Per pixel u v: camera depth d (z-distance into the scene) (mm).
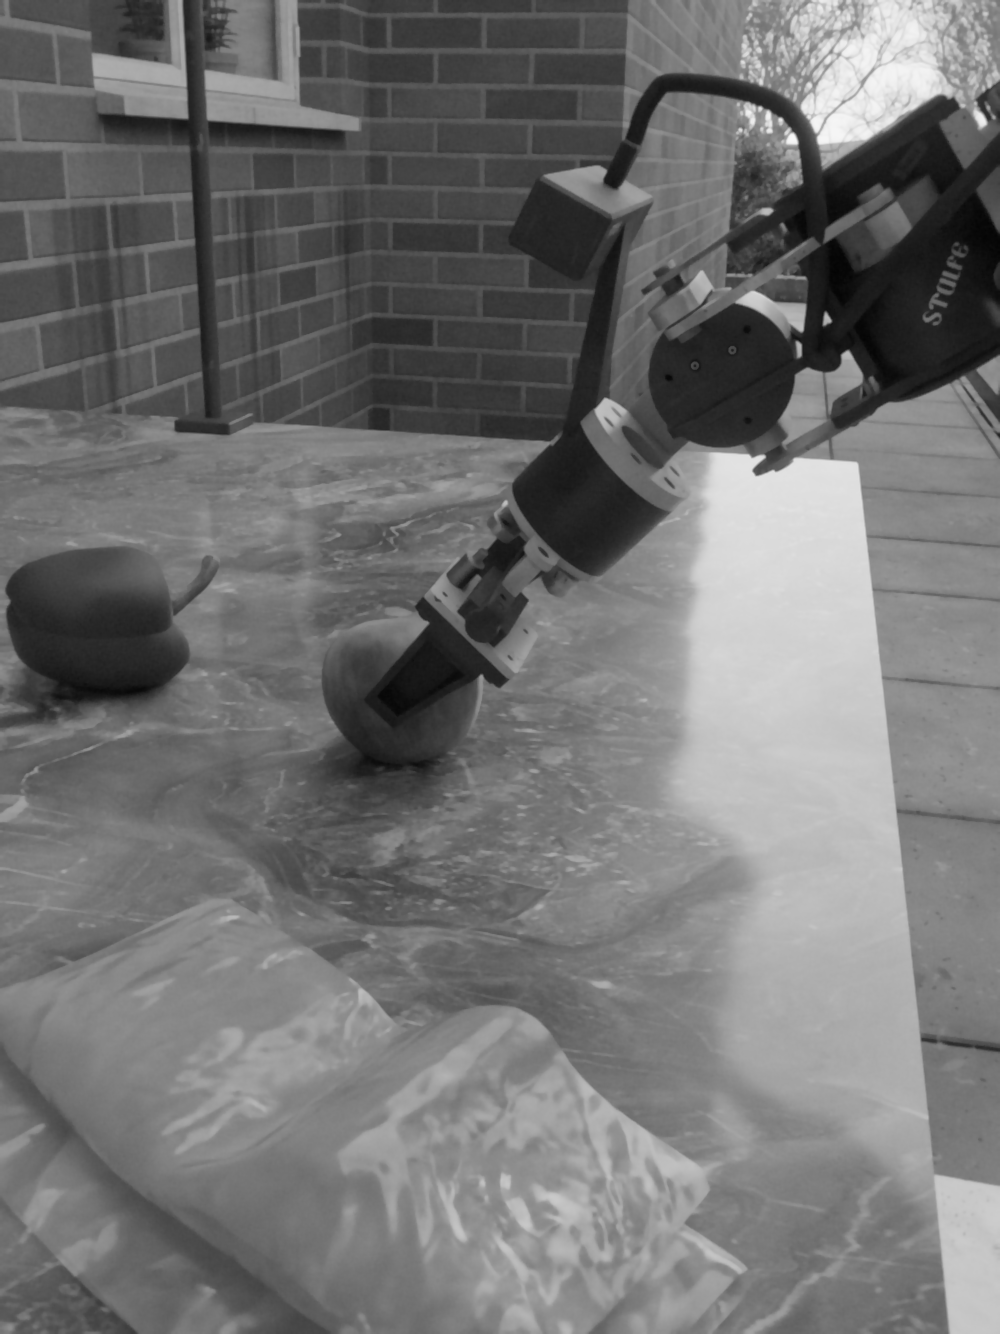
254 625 772
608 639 761
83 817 546
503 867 515
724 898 496
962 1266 626
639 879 508
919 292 463
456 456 1216
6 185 1686
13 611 648
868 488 4196
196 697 669
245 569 875
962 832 2032
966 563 3419
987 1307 604
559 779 589
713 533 983
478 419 3257
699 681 703
